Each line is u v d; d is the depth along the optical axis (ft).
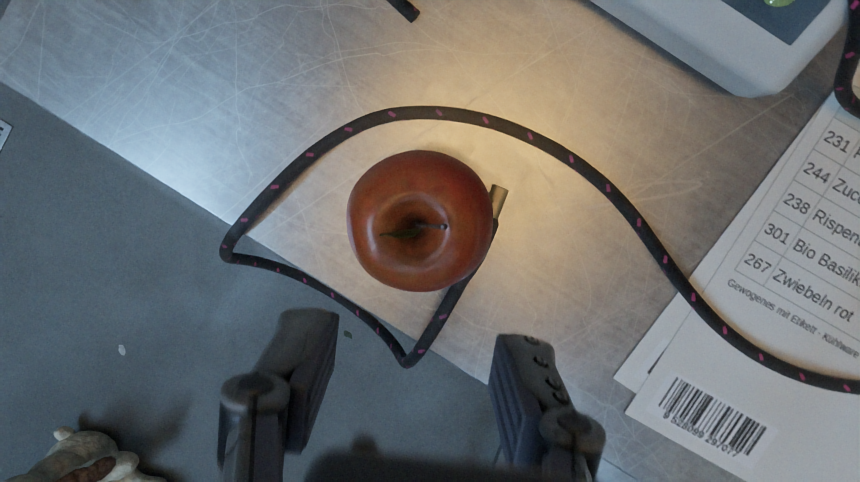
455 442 4.174
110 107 1.005
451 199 0.819
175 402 4.226
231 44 0.982
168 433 4.259
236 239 1.012
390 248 0.833
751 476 1.029
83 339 4.195
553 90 0.970
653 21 0.823
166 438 4.265
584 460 0.356
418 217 0.850
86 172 4.039
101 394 4.243
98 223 4.081
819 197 0.964
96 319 4.172
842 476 1.022
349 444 4.210
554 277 1.009
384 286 1.024
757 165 0.971
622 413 1.035
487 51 0.966
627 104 0.968
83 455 3.982
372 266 0.848
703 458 1.039
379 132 0.991
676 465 1.043
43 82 1.004
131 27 0.986
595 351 1.023
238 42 0.982
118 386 4.229
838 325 0.989
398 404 4.156
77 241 4.104
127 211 4.061
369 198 0.828
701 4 0.786
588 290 1.010
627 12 0.850
